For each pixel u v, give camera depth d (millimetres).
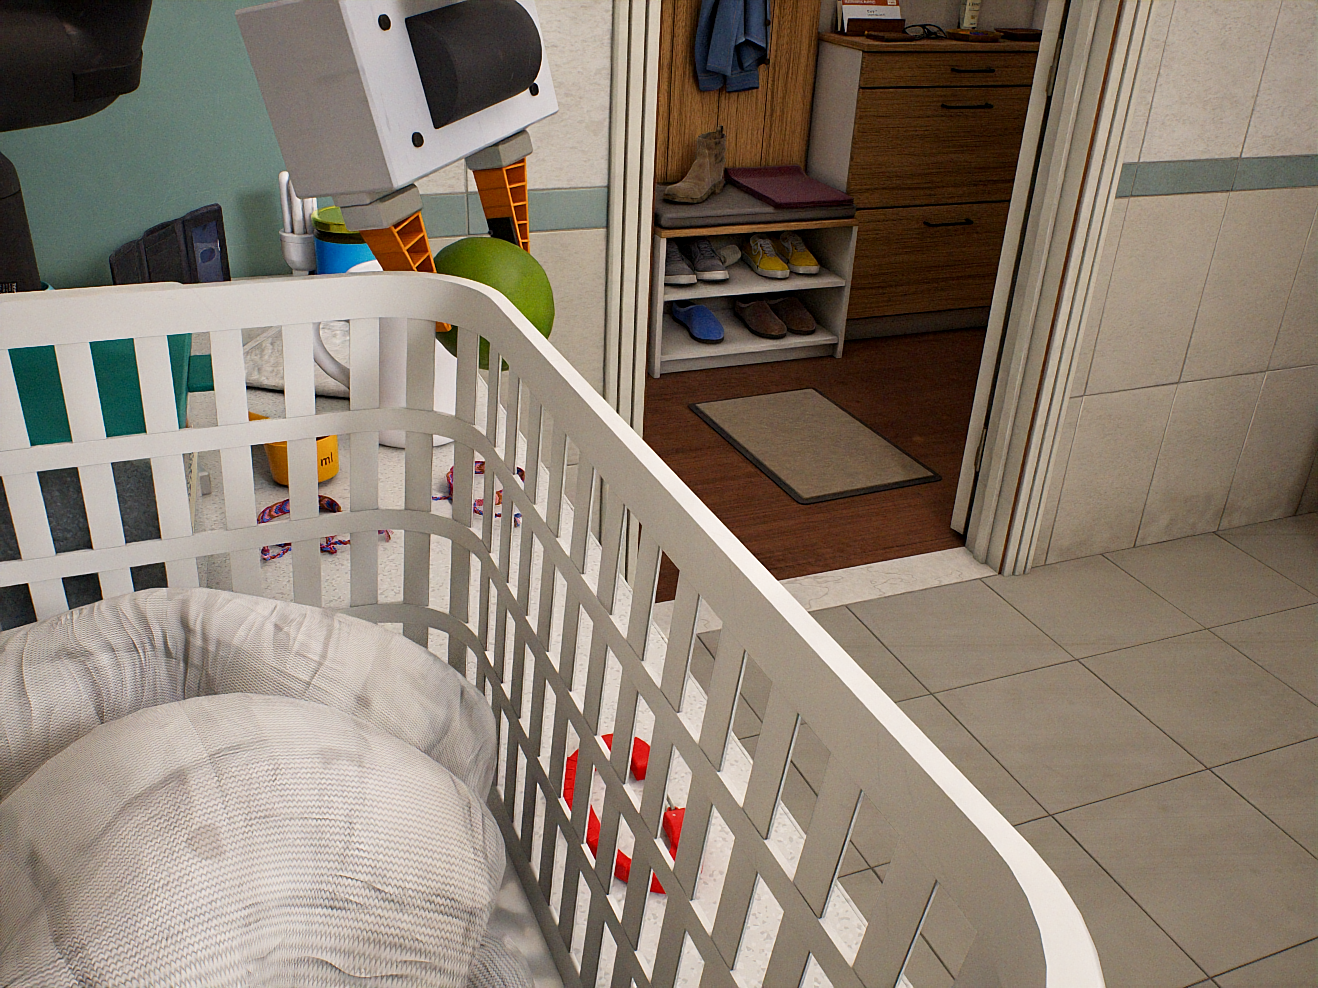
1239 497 2700
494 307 469
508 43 503
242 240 1178
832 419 3189
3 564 476
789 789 1867
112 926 255
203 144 1125
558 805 437
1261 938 1637
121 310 459
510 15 509
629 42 1670
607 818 391
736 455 2976
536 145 1699
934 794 224
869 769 244
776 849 287
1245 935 1641
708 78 3377
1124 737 2026
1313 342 2554
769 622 279
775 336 3559
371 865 301
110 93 738
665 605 2324
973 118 3547
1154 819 1844
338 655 381
